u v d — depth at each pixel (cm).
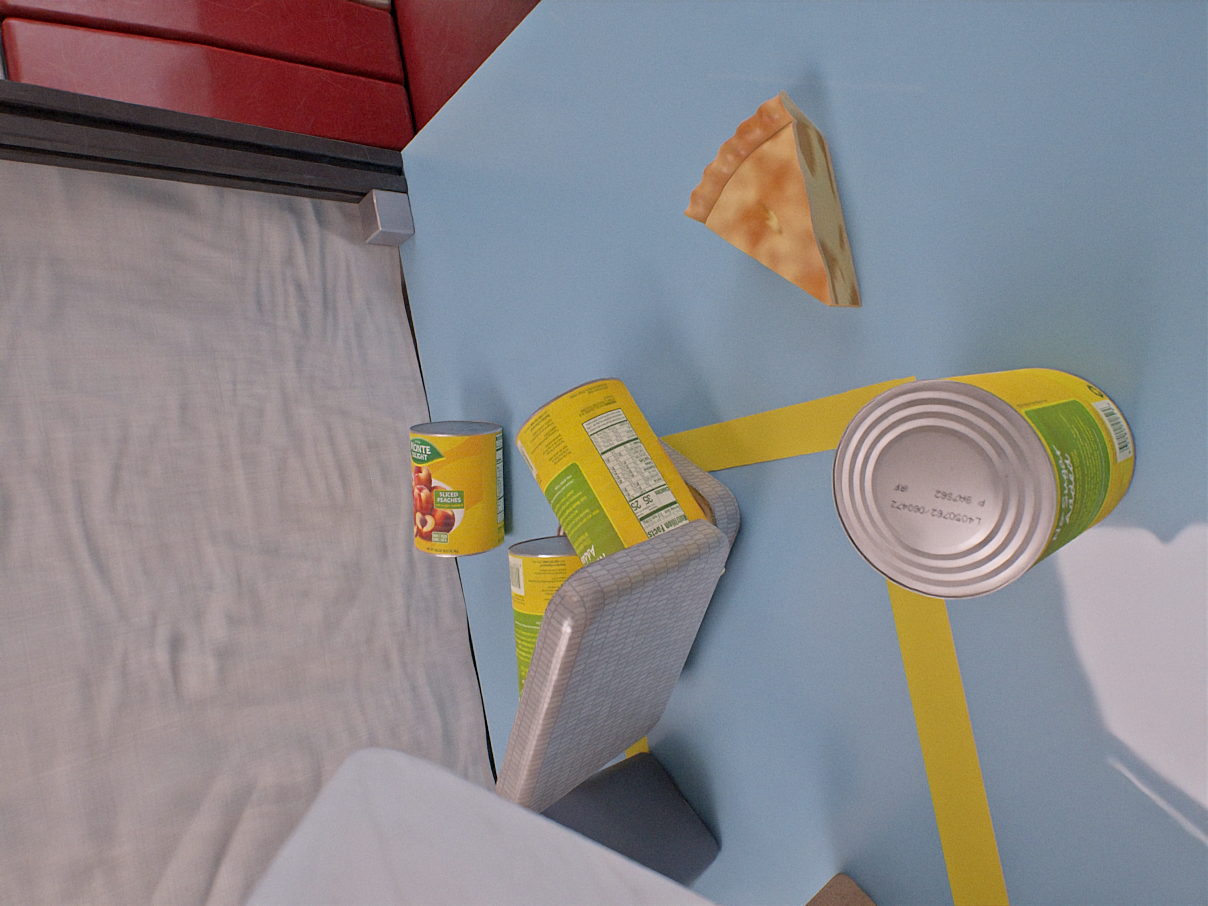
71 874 48.2
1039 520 22.0
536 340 56.2
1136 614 29.1
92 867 49.0
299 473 61.9
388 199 66.5
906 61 33.0
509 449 60.8
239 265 61.3
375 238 67.2
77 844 48.5
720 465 44.0
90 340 53.2
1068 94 28.5
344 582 62.8
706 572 38.2
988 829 34.6
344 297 67.3
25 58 98.2
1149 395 27.8
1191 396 26.9
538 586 43.3
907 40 32.8
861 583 38.0
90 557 51.5
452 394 66.7
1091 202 28.4
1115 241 28.0
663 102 43.8
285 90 116.7
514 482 60.9
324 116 120.1
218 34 111.4
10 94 48.5
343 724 61.1
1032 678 32.3
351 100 123.4
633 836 45.7
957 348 32.9
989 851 34.7
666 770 51.2
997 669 33.4
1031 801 33.0
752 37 38.7
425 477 56.9
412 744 64.8
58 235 53.0
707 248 42.7
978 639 33.8
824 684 40.5
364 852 5.5
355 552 64.2
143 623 52.6
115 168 54.5
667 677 42.0
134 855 50.6
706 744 48.0
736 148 36.3
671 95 43.3
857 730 39.3
